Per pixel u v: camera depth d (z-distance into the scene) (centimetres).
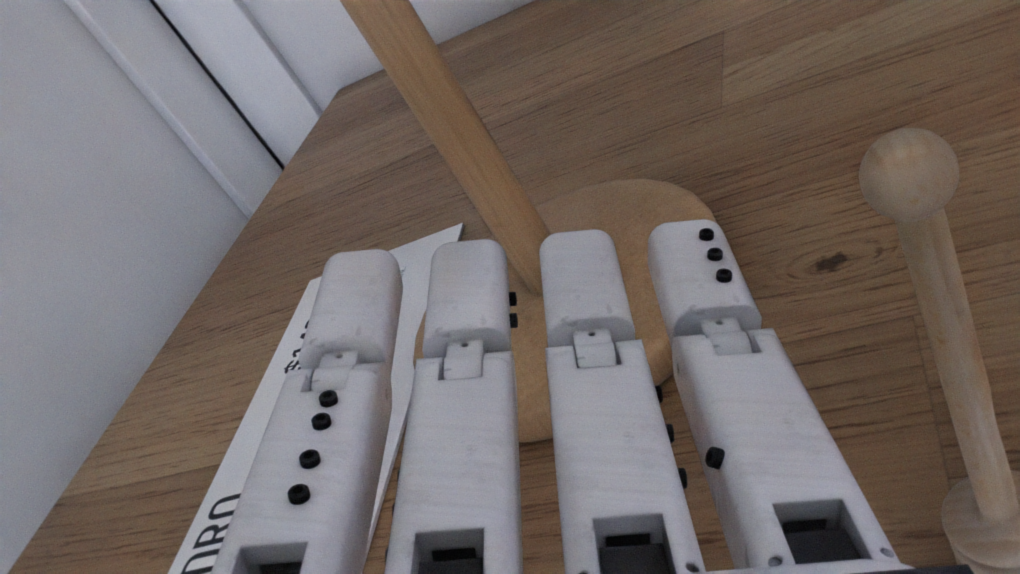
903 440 20.7
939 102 29.7
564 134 42.4
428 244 40.5
